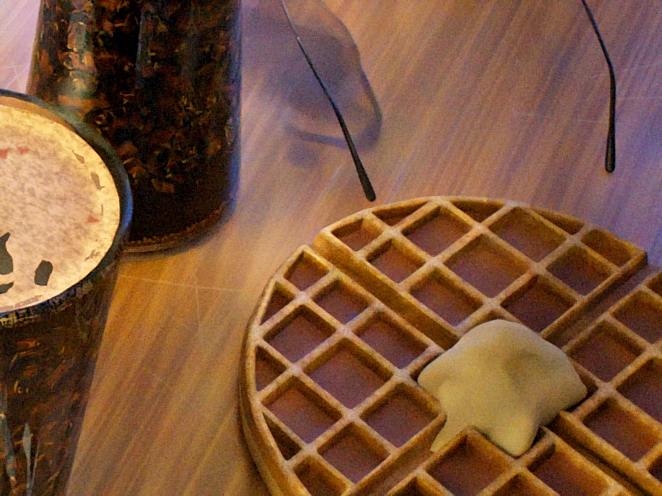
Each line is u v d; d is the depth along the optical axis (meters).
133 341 0.664
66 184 0.518
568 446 0.619
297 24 0.784
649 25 0.792
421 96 0.757
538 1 0.800
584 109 0.755
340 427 0.620
